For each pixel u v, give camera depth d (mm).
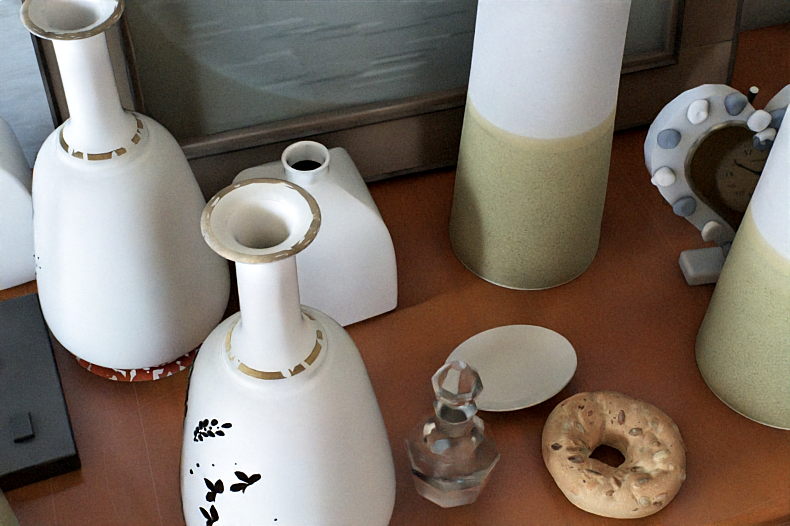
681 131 752
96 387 770
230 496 599
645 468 705
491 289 831
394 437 746
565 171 756
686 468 733
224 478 593
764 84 988
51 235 693
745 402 751
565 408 735
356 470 607
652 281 838
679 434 725
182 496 648
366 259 766
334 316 790
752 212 689
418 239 863
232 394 570
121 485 720
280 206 529
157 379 775
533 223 785
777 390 730
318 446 578
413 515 708
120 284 702
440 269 843
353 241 755
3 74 854
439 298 825
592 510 701
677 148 760
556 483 719
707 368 770
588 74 705
